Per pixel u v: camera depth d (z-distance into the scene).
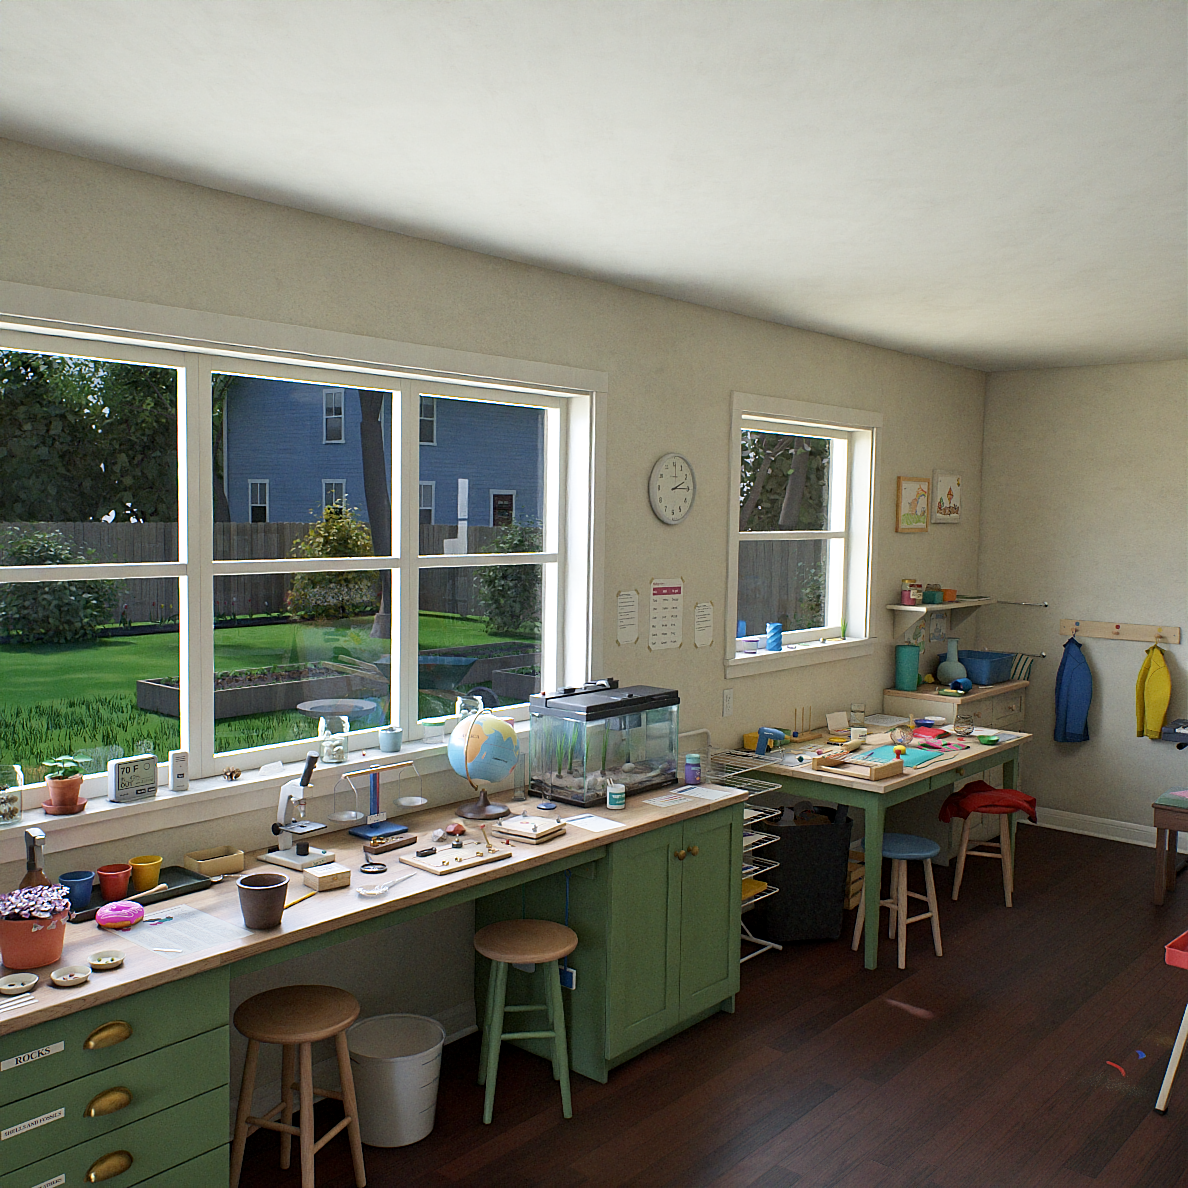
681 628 4.865
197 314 3.138
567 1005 3.803
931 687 6.324
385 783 3.736
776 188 3.071
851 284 4.353
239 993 3.381
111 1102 2.435
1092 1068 3.889
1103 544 6.599
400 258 3.658
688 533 4.866
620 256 3.929
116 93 2.448
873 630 6.091
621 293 4.456
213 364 3.325
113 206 2.970
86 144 2.803
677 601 4.834
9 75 2.360
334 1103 3.574
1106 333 5.448
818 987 4.495
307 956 3.551
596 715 3.922
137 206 3.016
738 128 2.594
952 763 5.019
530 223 3.492
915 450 6.359
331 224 3.460
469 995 4.073
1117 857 6.279
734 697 5.192
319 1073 3.599
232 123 2.623
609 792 3.901
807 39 2.102
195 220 3.137
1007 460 6.926
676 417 4.758
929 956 4.830
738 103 2.435
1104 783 6.653
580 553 4.418
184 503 3.293
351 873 3.182
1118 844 6.527
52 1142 2.372
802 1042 4.031
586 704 3.922
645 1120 3.502
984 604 7.052
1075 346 5.881
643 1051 3.938
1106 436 6.565
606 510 4.466
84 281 2.926
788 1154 3.334
